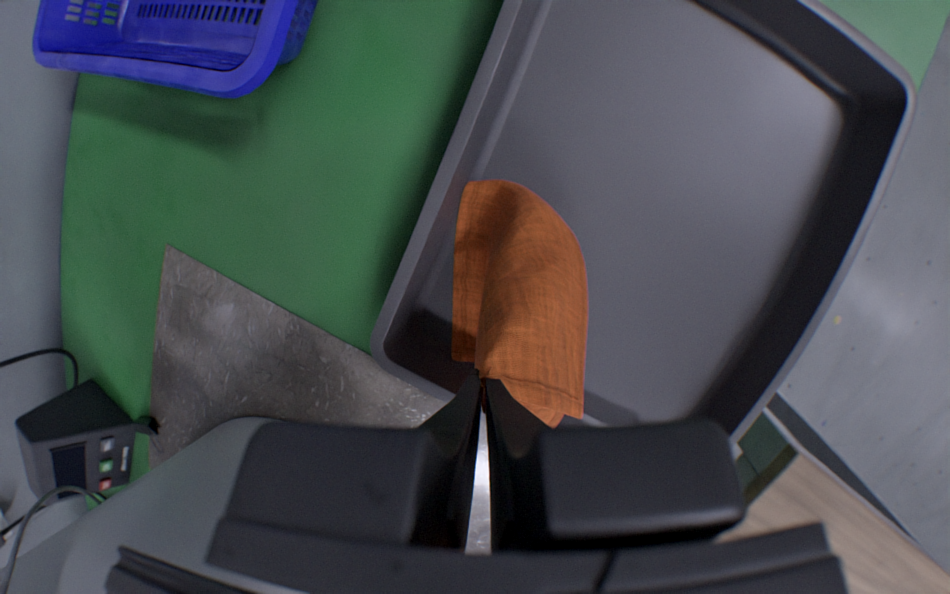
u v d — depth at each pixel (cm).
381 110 23.7
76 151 35.3
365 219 26.5
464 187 22.7
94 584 15.2
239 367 35.1
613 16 16.3
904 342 52.2
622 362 22.7
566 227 19.2
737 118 15.2
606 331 22.6
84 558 16.7
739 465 22.0
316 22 22.9
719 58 14.5
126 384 44.0
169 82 19.4
